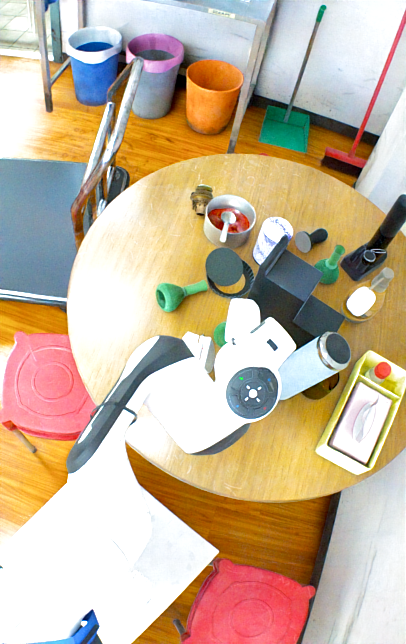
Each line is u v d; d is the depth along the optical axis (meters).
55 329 1.995
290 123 2.691
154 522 1.165
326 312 1.141
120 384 0.653
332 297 1.300
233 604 1.196
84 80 2.409
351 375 1.184
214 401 0.671
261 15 1.797
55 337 1.481
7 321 1.984
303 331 1.125
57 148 2.427
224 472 1.069
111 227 1.316
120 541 0.501
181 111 2.642
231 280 1.280
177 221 1.348
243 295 1.270
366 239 1.403
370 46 2.163
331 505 1.776
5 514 1.646
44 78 2.324
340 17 2.072
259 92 2.643
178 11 2.290
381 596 1.117
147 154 2.466
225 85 2.511
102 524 0.501
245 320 0.839
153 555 1.127
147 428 1.094
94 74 2.368
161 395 0.679
